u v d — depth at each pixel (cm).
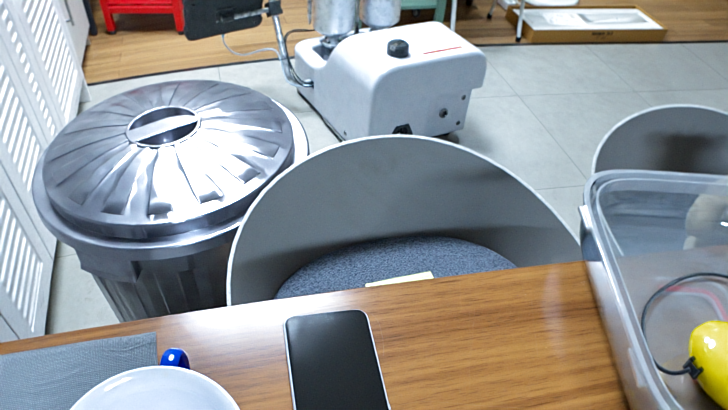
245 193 80.4
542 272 49.6
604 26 241.1
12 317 106.0
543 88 211.2
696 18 267.0
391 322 45.8
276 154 85.8
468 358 43.9
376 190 81.7
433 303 47.1
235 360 43.4
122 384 32.3
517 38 234.5
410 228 86.6
